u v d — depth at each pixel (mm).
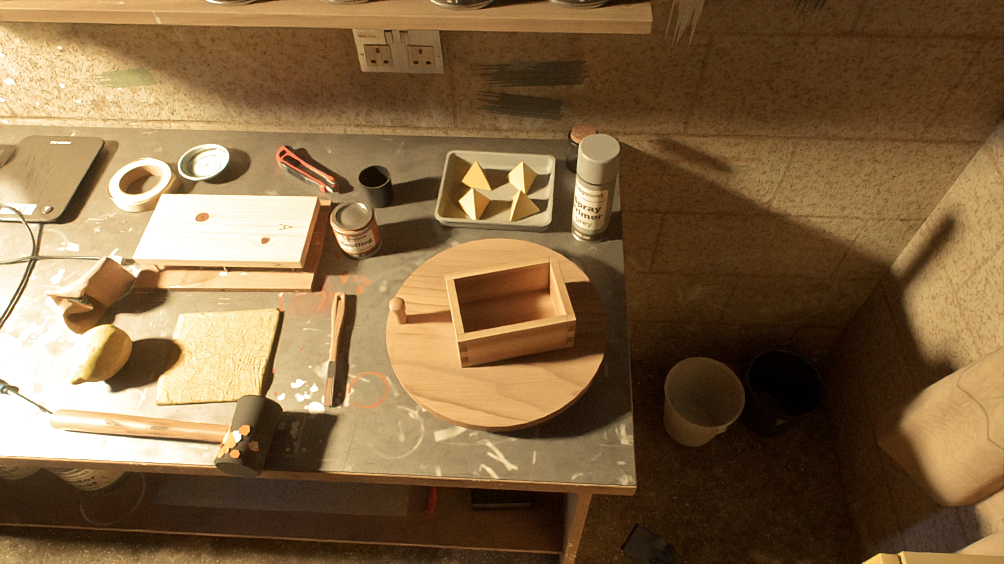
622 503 1778
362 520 1543
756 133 1283
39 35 1187
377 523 1539
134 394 1006
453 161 1270
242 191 1247
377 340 1055
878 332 1642
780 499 1778
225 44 1182
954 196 1359
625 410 980
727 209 1462
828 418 1904
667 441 1877
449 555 1706
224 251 1095
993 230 1238
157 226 1128
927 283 1442
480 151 1302
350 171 1274
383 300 1100
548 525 1532
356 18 814
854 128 1261
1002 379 1032
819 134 1277
